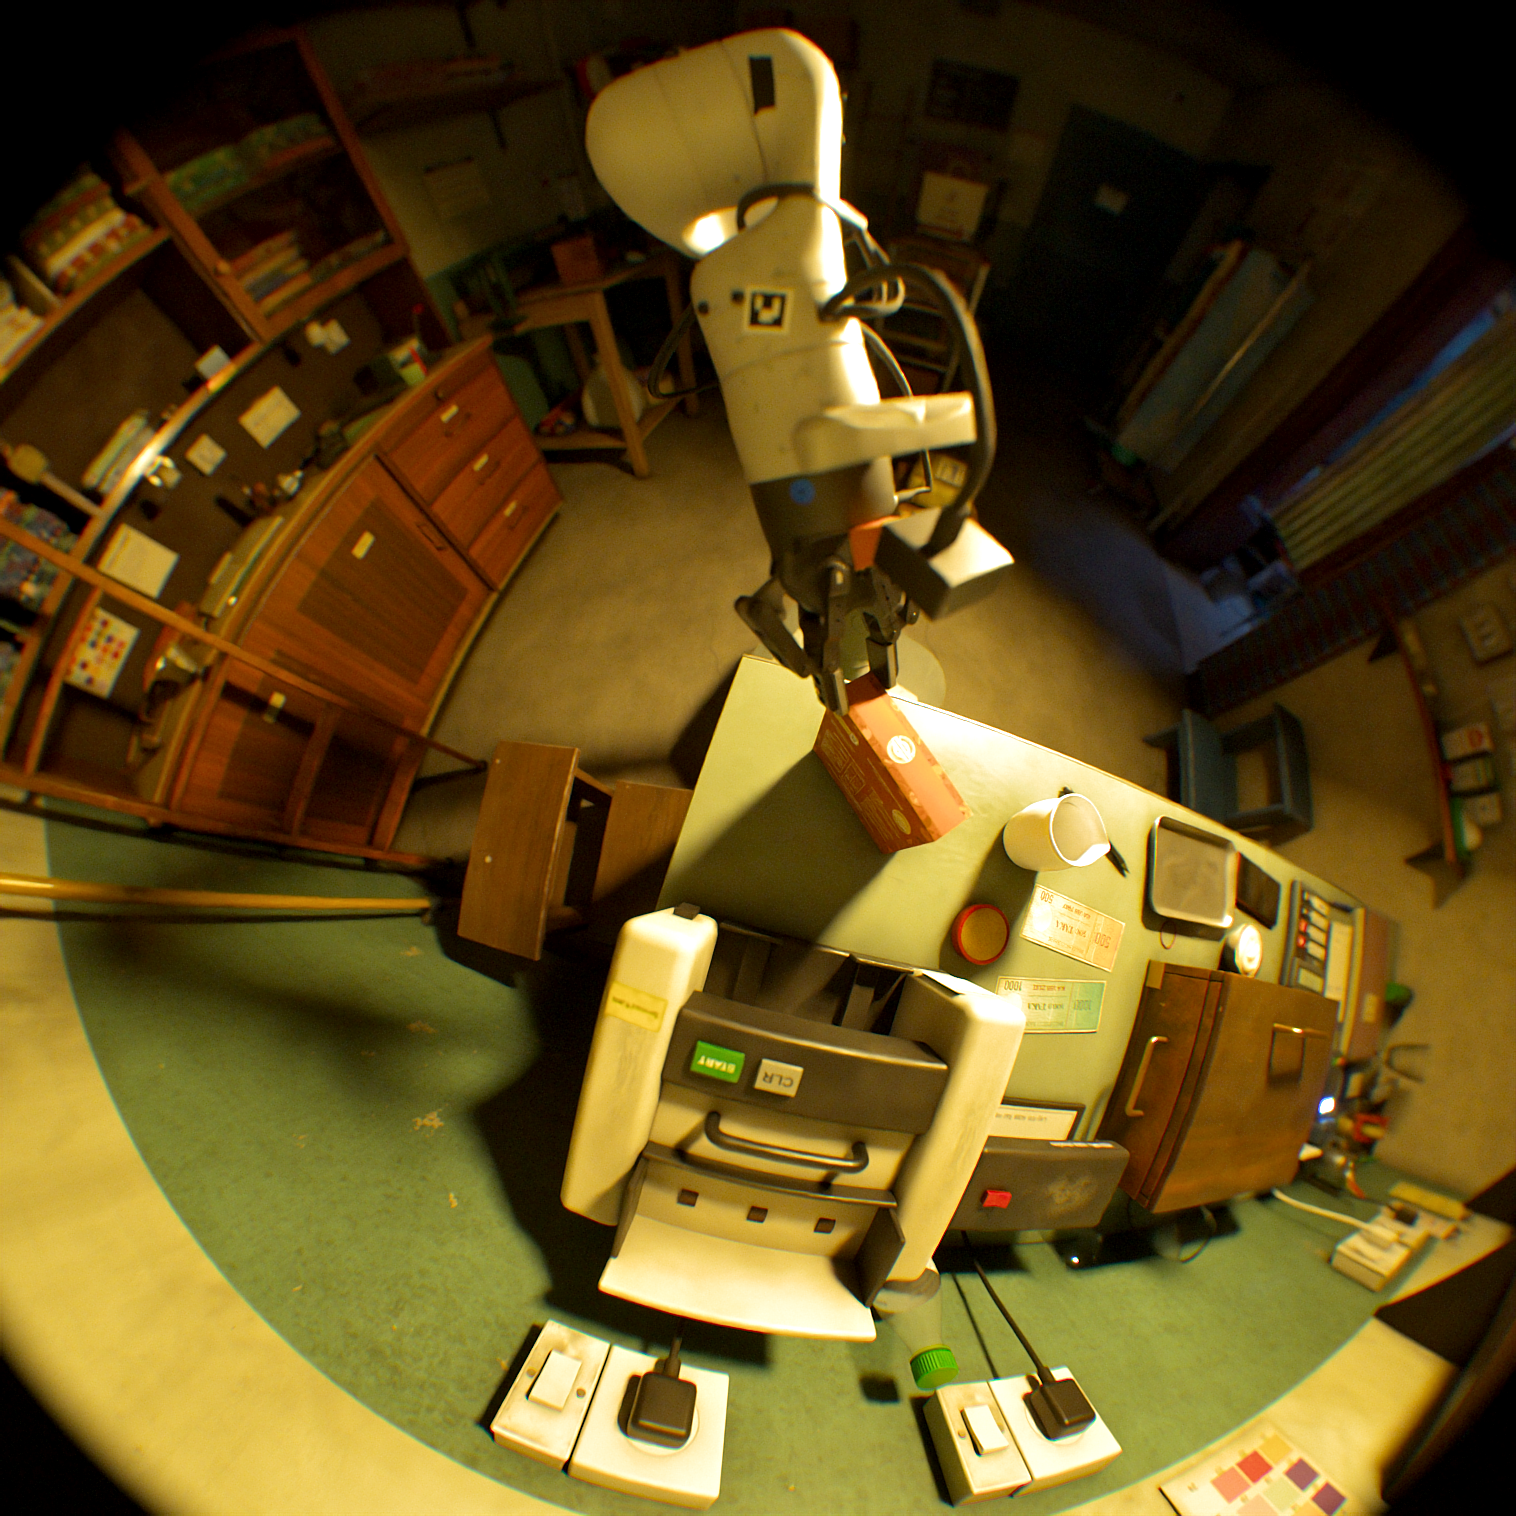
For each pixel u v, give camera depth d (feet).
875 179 3.250
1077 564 4.543
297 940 1.372
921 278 0.185
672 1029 0.704
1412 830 1.065
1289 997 0.731
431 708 3.732
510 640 4.253
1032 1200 0.720
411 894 2.964
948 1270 0.816
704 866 1.237
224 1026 0.639
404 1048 1.186
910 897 1.213
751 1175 0.641
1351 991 0.973
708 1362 0.451
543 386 4.057
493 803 2.155
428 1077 1.110
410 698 3.381
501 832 2.119
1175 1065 0.836
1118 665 4.181
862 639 2.173
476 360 2.151
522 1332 0.394
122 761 1.082
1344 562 1.825
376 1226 0.462
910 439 0.346
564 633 4.248
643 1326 0.515
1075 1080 1.059
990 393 5.690
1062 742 3.945
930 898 1.211
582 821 3.791
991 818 1.261
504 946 1.984
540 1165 0.965
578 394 4.303
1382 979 0.903
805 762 1.302
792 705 1.343
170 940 0.696
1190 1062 0.787
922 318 3.703
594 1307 0.529
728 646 4.168
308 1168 0.477
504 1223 0.679
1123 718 4.019
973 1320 0.595
